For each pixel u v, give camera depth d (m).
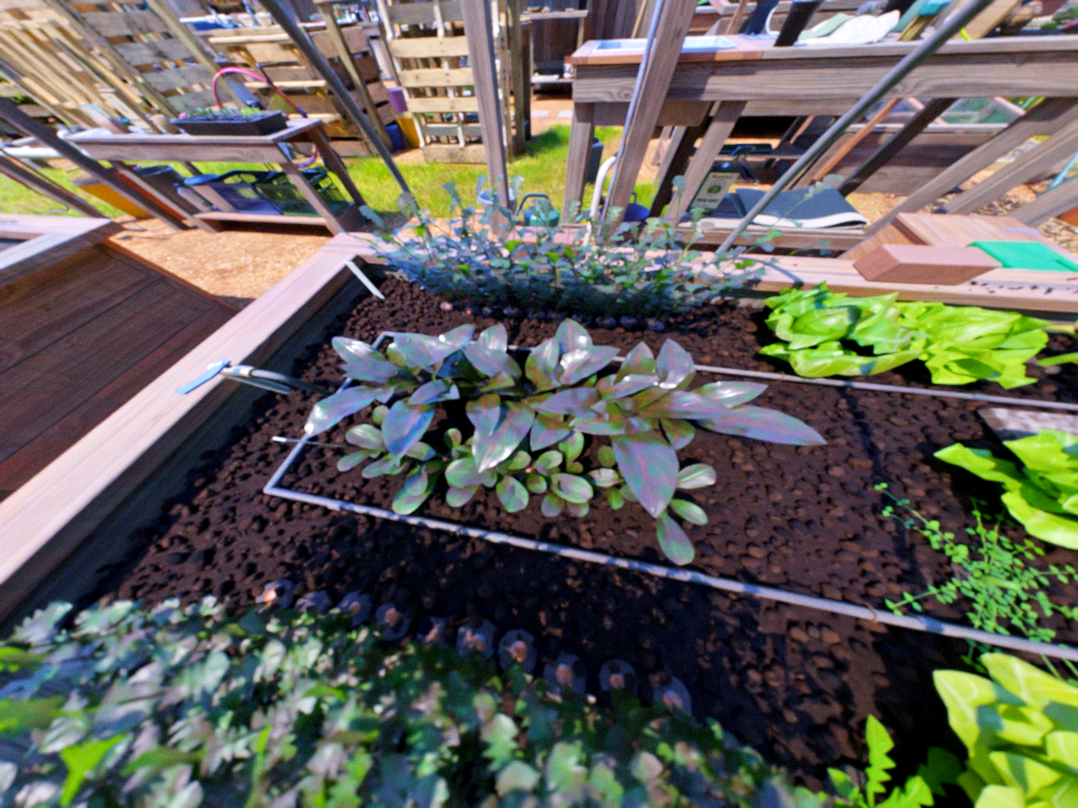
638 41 0.962
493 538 0.358
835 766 0.253
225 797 0.175
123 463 0.367
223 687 0.185
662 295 0.448
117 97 1.190
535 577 0.348
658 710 0.235
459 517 0.382
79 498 0.342
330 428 0.472
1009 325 0.423
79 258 0.832
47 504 0.339
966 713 0.238
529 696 0.190
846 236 1.169
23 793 0.211
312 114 2.447
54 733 0.148
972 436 0.434
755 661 0.301
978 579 0.325
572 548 0.353
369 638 0.242
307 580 0.358
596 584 0.337
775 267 0.570
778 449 0.437
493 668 0.229
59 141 1.462
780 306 0.493
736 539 0.366
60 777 0.219
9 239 0.883
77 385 0.876
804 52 0.708
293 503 0.416
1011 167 0.952
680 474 0.361
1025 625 0.307
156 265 0.986
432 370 0.437
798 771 0.258
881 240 1.047
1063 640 0.299
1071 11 0.620
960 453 0.386
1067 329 0.481
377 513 0.381
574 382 0.411
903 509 0.380
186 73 2.680
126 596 0.346
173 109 2.659
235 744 0.149
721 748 0.190
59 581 0.338
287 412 0.510
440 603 0.340
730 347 0.563
